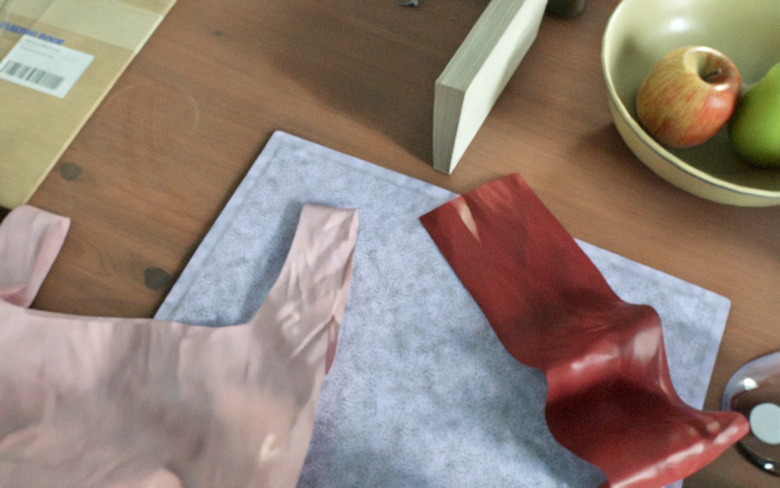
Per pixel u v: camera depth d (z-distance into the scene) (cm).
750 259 54.3
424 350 49.8
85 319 50.3
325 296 50.3
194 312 50.7
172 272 52.6
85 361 48.1
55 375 46.9
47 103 58.9
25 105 58.7
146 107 59.5
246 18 64.4
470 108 51.9
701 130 54.3
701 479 46.6
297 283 51.0
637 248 54.5
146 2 64.4
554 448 47.0
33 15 63.4
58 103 58.9
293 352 48.2
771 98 50.9
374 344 50.0
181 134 58.3
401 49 63.2
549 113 60.3
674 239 54.9
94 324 49.6
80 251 53.2
